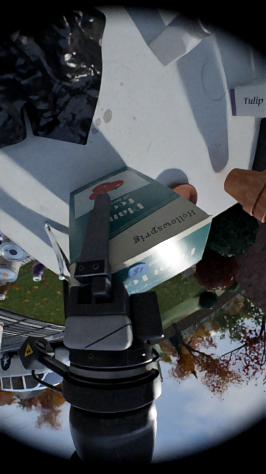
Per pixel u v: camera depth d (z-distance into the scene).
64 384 0.051
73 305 0.073
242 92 0.150
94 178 0.234
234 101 0.179
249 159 0.320
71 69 0.100
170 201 0.121
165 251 0.101
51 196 0.226
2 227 0.222
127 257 0.093
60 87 0.119
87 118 0.159
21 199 0.207
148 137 0.211
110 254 0.100
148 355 0.066
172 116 0.193
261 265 1.668
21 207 0.216
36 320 0.251
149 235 0.101
